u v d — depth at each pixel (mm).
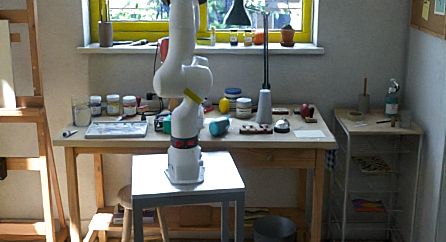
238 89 2989
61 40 3054
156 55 2835
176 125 2157
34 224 2986
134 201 2032
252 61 3061
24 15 2706
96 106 2838
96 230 3065
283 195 3255
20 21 2714
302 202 3167
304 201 3165
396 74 3062
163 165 2307
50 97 3137
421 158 2798
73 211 2641
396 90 3008
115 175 3246
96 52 3022
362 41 3020
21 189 3282
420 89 2816
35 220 3318
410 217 2963
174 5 2054
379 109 3071
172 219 3070
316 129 2644
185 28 2061
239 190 2090
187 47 2080
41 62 3088
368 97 2975
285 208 3202
